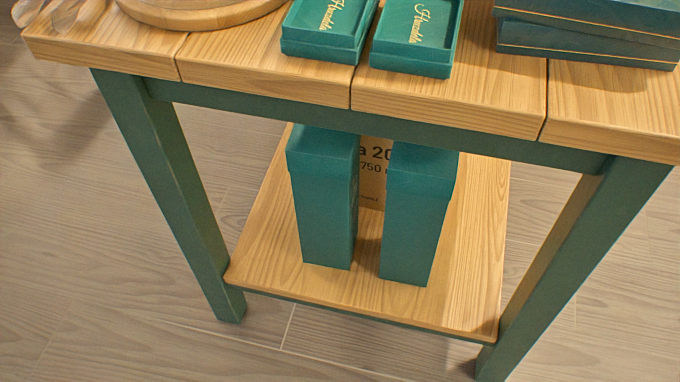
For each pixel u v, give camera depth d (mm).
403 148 748
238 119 1558
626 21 438
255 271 1010
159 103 661
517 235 1308
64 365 1126
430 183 732
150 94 632
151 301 1214
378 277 995
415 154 742
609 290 1215
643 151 452
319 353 1138
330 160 746
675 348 1130
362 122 582
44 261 1280
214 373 1114
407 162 733
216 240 941
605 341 1143
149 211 1365
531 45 484
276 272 1008
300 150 749
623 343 1139
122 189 1409
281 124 1544
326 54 483
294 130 772
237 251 1037
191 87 604
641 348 1132
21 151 1496
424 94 466
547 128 459
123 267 1268
